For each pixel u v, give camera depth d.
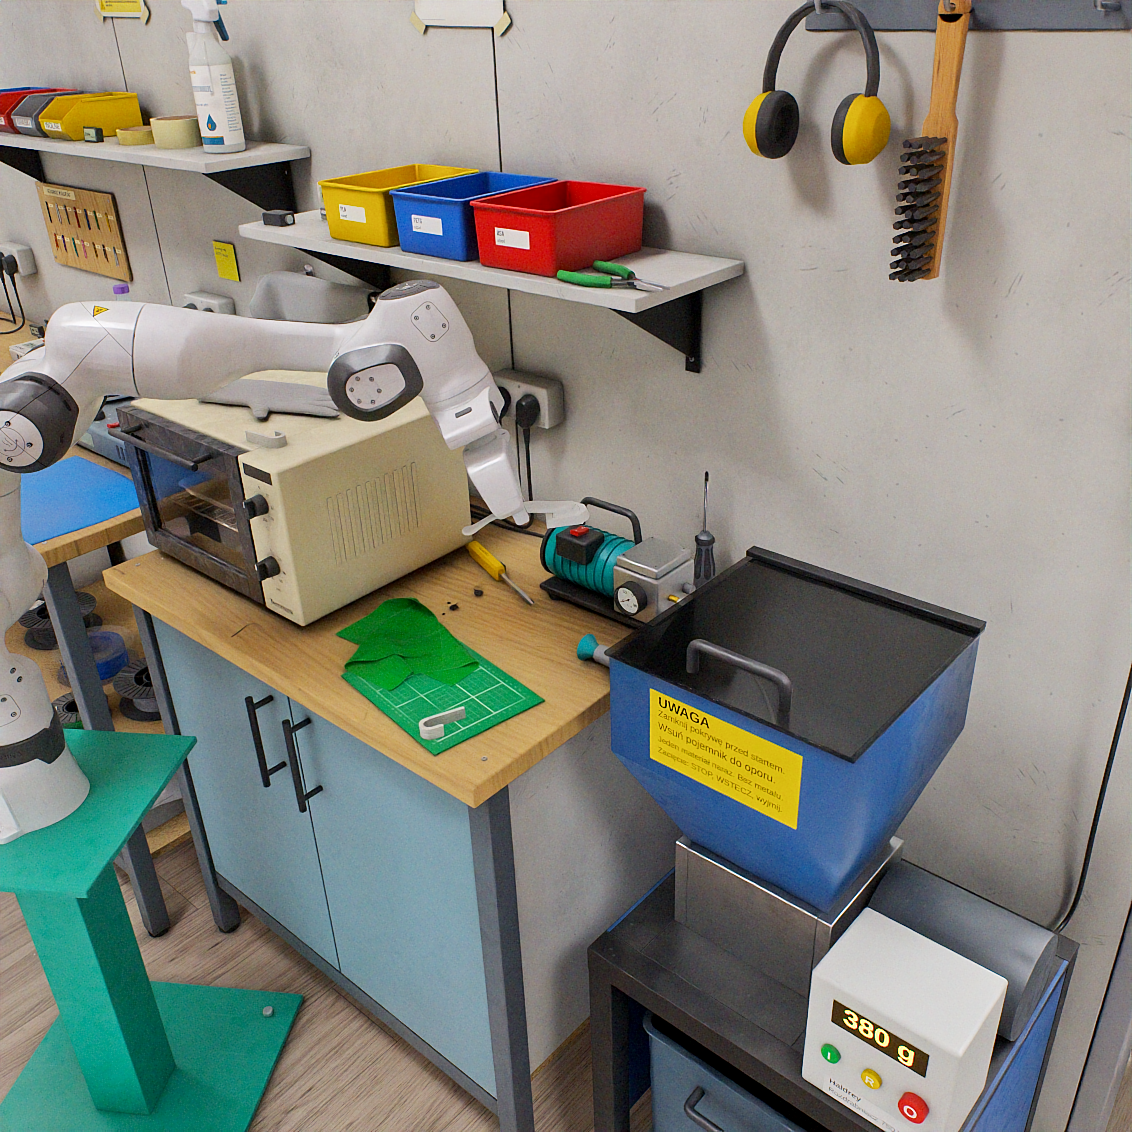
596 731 1.578
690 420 1.639
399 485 1.680
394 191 1.544
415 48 1.720
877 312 1.372
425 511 1.739
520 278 1.425
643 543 1.609
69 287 2.848
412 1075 1.930
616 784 1.667
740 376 1.548
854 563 1.540
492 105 1.660
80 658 1.912
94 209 2.581
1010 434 1.318
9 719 1.474
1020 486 1.335
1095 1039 1.575
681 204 1.503
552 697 1.467
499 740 1.388
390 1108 1.874
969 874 1.616
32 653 2.895
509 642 1.593
